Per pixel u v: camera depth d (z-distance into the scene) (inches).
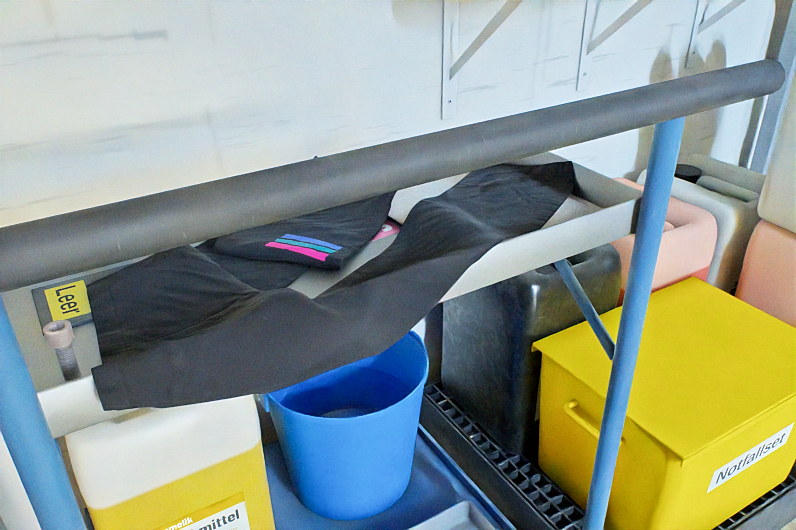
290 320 19.27
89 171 37.70
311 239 25.62
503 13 40.73
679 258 50.43
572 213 27.70
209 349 18.49
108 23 35.07
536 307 44.24
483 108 50.27
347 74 43.35
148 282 23.01
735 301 49.04
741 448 40.60
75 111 36.03
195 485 35.25
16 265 11.46
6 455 42.34
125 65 36.34
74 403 17.43
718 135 67.09
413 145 15.03
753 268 51.91
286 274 24.18
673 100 18.61
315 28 40.95
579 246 25.46
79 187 37.78
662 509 39.59
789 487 48.10
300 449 42.17
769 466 45.06
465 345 52.18
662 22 56.21
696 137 65.36
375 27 42.96
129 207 12.40
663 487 38.71
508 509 49.72
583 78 53.99
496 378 49.46
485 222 26.52
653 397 40.29
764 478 45.72
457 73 47.73
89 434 31.59
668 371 42.34
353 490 43.56
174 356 17.95
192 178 40.95
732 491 43.47
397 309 20.53
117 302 22.39
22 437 16.02
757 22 62.70
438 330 58.04
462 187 30.02
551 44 51.04
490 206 28.37
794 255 48.98
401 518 45.67
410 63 45.41
